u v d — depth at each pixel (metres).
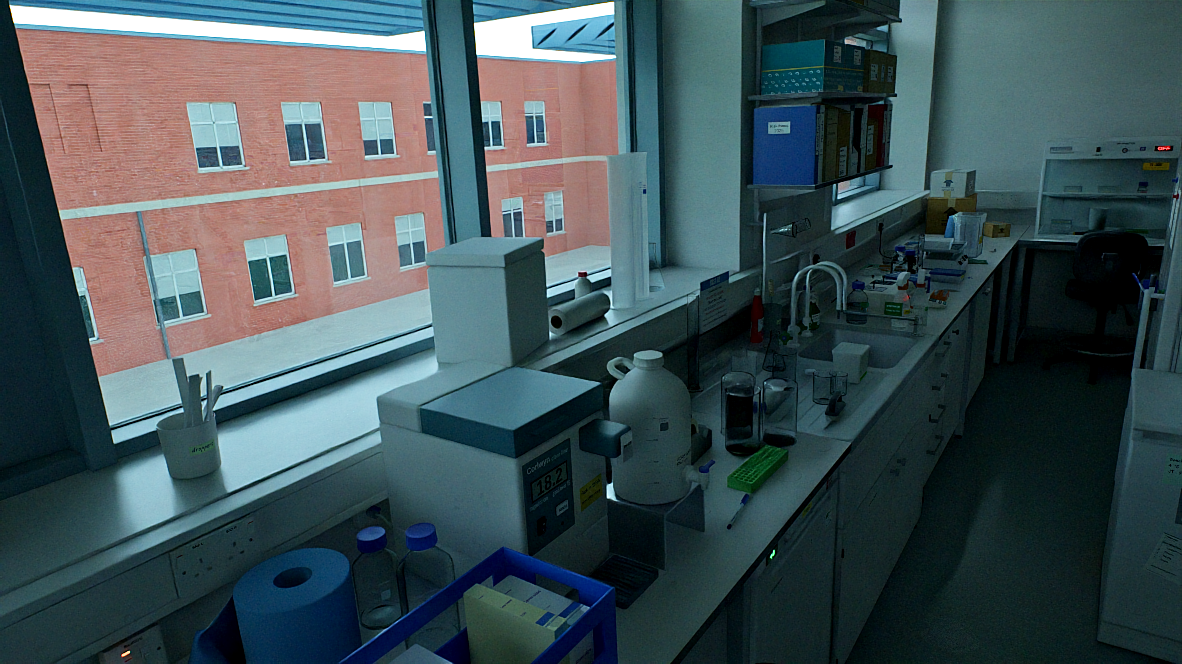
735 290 3.002
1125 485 2.369
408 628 1.111
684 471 1.534
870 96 3.385
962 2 5.569
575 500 1.432
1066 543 3.145
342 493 1.515
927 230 5.478
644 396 1.481
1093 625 2.646
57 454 1.496
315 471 1.459
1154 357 2.767
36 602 1.085
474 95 2.227
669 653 1.294
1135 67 5.091
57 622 1.112
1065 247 4.969
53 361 1.459
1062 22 5.257
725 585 1.475
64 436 1.517
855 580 2.378
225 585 1.392
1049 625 2.656
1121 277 4.748
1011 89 5.529
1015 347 5.425
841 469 2.129
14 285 1.417
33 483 1.425
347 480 1.522
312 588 1.184
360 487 1.552
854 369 2.530
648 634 1.345
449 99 2.257
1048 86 5.395
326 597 1.166
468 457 1.337
